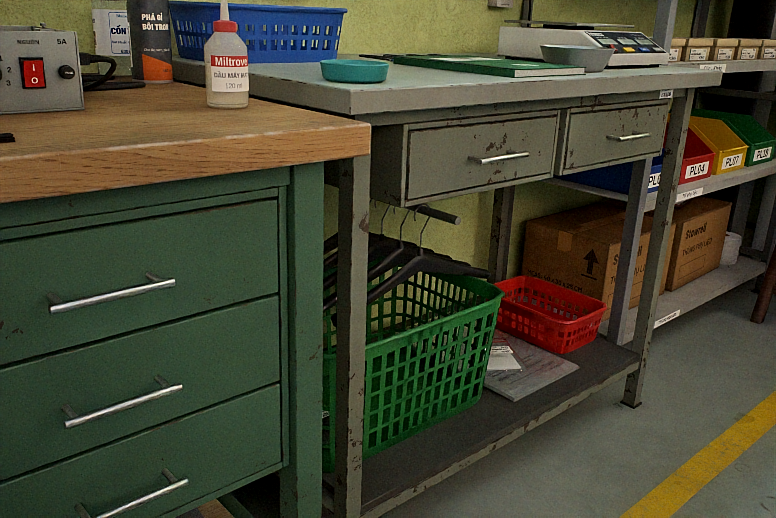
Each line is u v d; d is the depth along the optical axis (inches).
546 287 80.03
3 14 46.12
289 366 36.83
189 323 31.85
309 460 38.91
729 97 109.59
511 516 57.54
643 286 70.80
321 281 35.96
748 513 59.11
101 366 29.53
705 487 62.20
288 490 39.59
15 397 27.45
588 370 68.62
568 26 64.46
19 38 30.81
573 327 70.69
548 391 64.44
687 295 93.02
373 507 49.34
